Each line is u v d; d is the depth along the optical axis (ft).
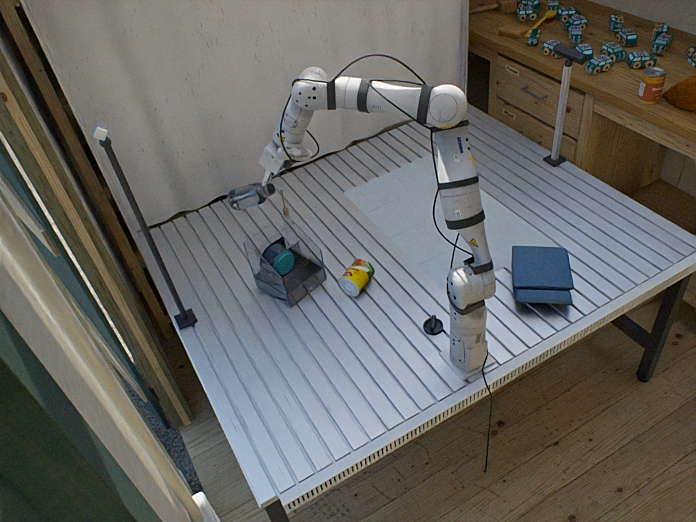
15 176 5.119
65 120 6.636
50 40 5.728
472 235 4.475
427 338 5.614
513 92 8.927
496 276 6.038
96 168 7.676
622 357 7.906
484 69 11.075
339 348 5.607
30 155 5.075
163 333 9.075
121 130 6.538
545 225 6.508
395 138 8.221
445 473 7.033
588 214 6.552
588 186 6.907
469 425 7.455
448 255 6.349
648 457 6.874
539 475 6.876
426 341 5.540
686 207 8.988
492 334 5.523
